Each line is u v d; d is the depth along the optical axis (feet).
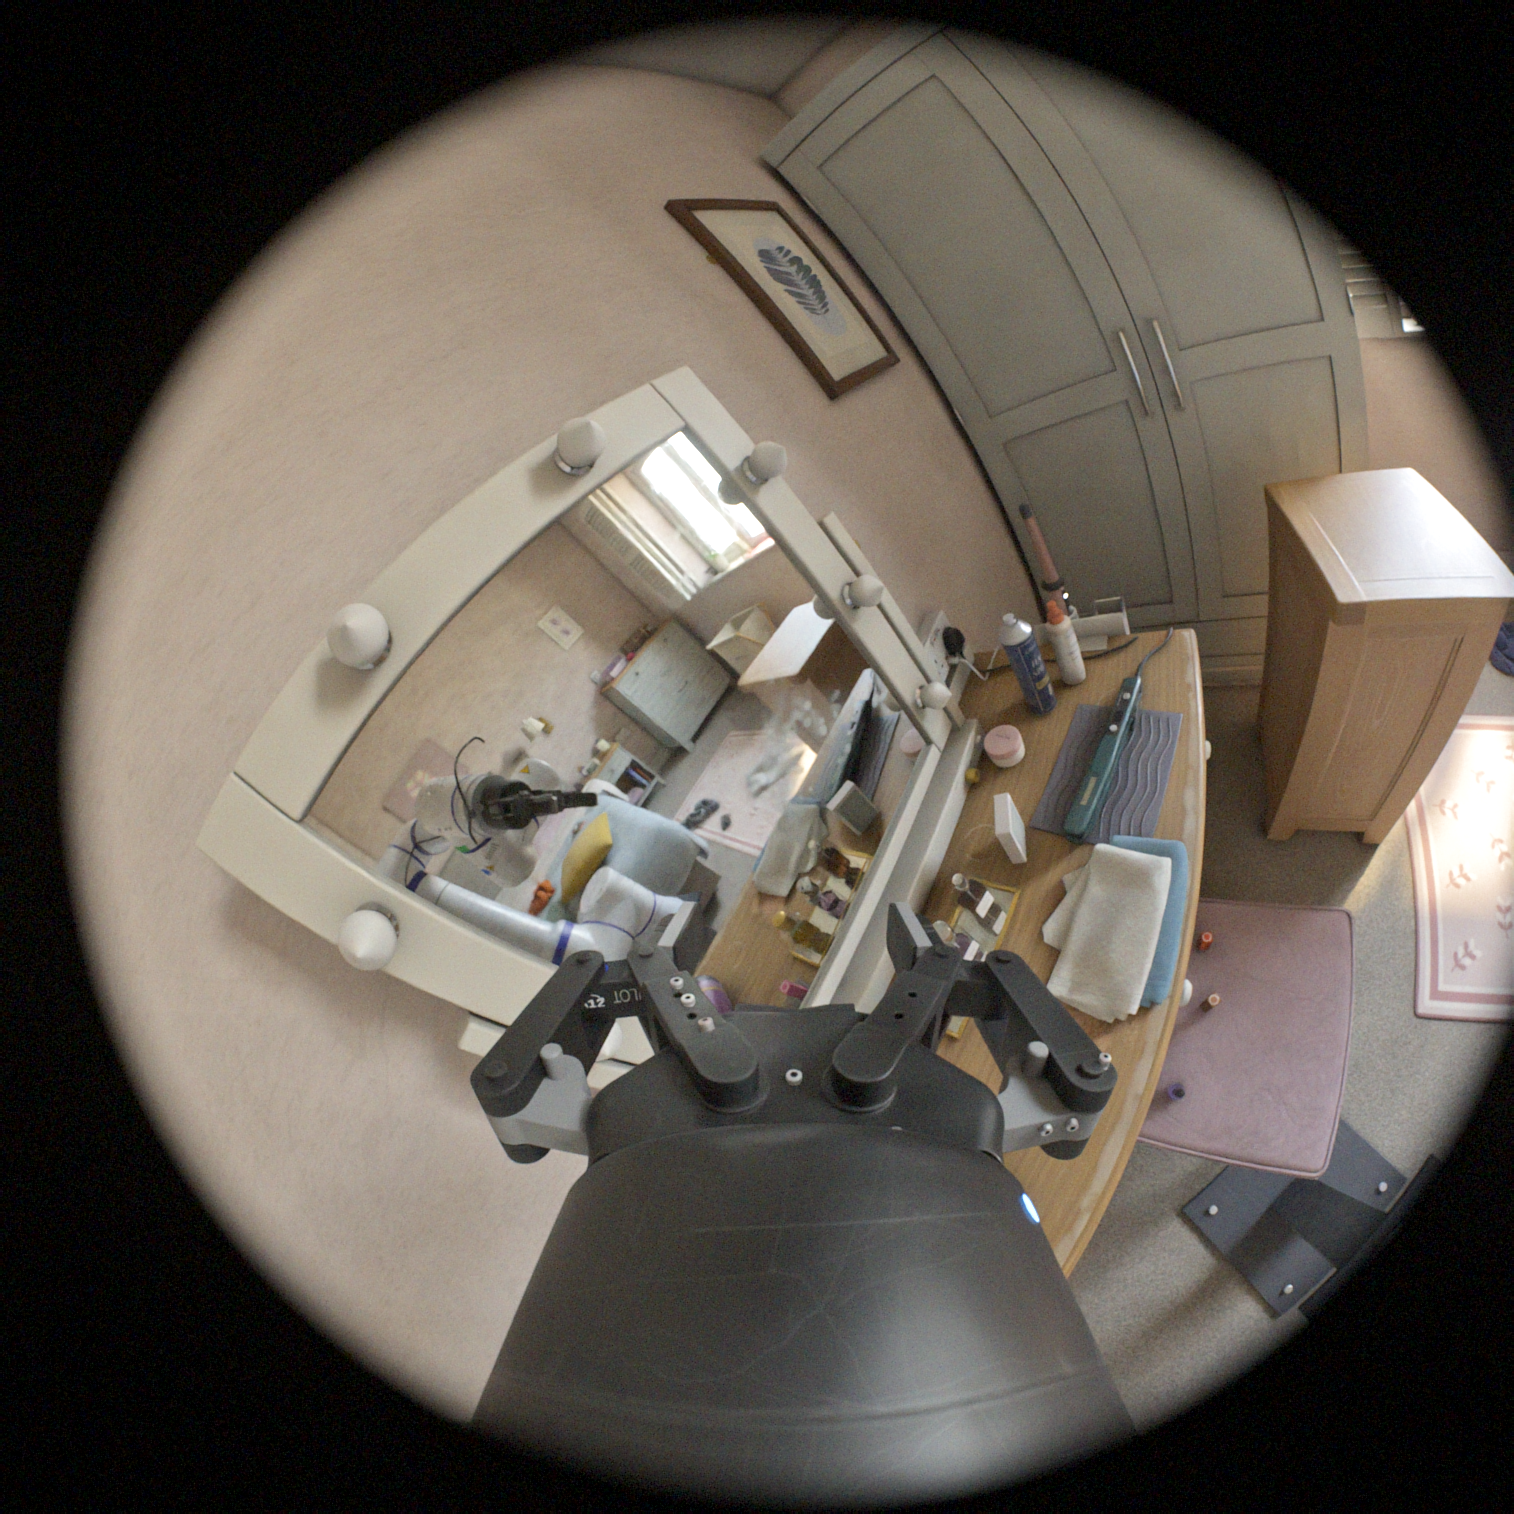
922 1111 0.204
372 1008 0.773
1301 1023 1.036
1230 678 3.379
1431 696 0.908
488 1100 0.178
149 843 0.326
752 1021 0.294
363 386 0.616
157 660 0.337
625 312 1.144
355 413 0.628
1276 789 2.299
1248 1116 0.980
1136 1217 1.553
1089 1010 1.174
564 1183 1.091
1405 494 0.790
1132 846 1.373
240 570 0.498
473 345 0.814
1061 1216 0.783
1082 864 1.536
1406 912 1.308
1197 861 1.215
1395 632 0.920
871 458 2.198
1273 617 2.094
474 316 0.778
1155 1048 0.962
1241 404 1.546
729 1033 0.245
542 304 0.922
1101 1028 1.120
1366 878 1.692
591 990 0.322
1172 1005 1.008
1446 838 1.185
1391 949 1.302
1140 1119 0.855
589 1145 0.173
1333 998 0.972
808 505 1.874
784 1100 0.216
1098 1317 1.136
